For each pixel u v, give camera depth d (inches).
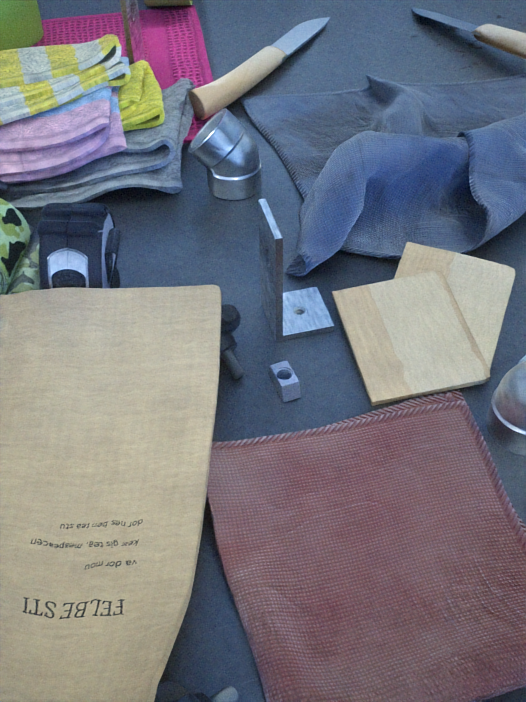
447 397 19.46
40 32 31.76
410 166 23.39
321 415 19.31
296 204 25.03
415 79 30.22
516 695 14.77
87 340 19.50
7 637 15.27
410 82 30.07
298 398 19.68
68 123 24.82
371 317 21.05
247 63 29.44
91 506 17.44
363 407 19.46
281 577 16.15
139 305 19.68
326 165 23.26
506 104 28.77
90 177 24.97
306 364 20.44
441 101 28.94
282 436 18.52
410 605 15.76
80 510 17.42
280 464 17.98
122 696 13.91
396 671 14.76
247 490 17.57
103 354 19.47
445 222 23.93
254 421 19.22
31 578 16.21
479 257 23.19
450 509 17.21
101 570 16.26
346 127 27.82
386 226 24.01
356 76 30.43
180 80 28.02
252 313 21.74
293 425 19.12
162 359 19.20
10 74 25.68
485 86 29.60
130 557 16.31
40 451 18.28
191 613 15.95
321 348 20.82
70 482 17.86
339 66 30.98
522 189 23.57
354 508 17.27
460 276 21.91
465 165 23.83
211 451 18.01
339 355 20.64
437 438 18.44
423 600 15.83
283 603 15.70
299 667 14.70
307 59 31.40
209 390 18.60
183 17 33.83
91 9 34.73
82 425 18.64
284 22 33.61
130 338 19.51
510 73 30.42
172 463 17.62
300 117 28.35
